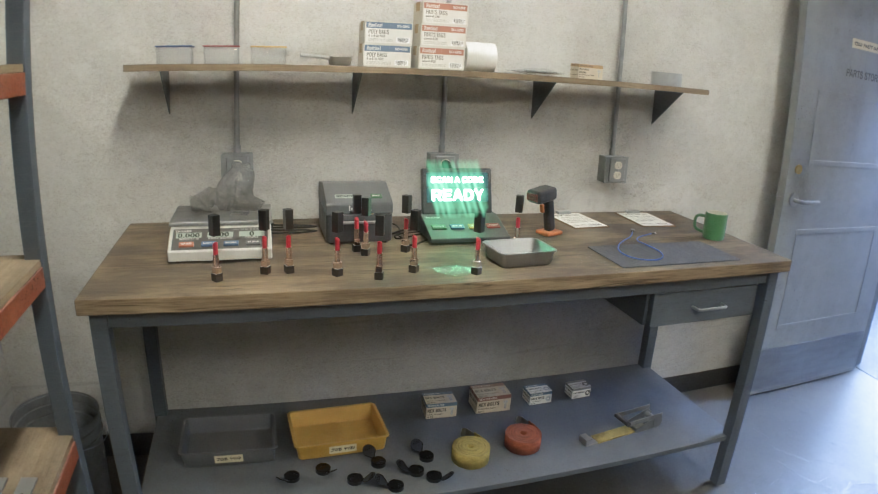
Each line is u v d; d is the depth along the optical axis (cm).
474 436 198.8
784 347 275.8
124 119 182.8
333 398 226.9
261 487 173.6
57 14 167.6
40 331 117.8
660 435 209.5
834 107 244.9
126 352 203.1
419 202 219.0
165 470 176.1
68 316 193.7
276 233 187.8
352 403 224.4
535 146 225.8
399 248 179.5
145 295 133.4
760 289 193.3
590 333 257.0
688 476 219.1
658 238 205.1
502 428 212.8
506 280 157.1
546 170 229.8
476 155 220.2
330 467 183.7
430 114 211.2
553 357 254.9
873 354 323.3
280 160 201.0
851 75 243.3
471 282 154.4
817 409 264.8
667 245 195.5
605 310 255.9
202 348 210.8
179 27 180.1
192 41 182.5
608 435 208.9
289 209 149.7
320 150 203.9
